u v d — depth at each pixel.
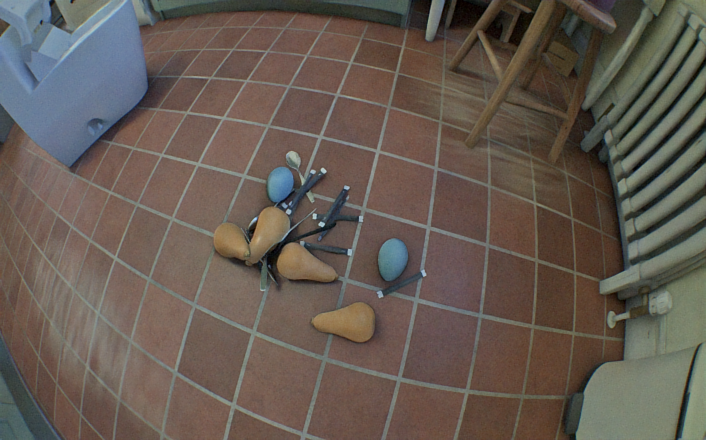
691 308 0.239
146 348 0.470
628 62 0.535
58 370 0.401
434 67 0.801
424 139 0.682
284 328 0.508
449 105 0.734
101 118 0.649
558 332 0.495
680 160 0.265
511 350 0.488
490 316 0.518
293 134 0.680
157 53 0.871
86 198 0.608
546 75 0.853
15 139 0.780
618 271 0.546
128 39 0.550
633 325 0.448
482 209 0.611
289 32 0.867
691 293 0.251
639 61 0.470
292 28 0.878
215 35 0.884
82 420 0.363
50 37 0.358
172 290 0.525
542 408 0.430
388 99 0.733
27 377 0.353
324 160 0.651
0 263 0.483
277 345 0.495
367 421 0.443
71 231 0.565
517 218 0.604
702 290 0.210
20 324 0.418
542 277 0.547
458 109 0.730
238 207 0.602
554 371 0.461
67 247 0.545
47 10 0.311
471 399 0.454
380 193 0.620
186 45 0.872
